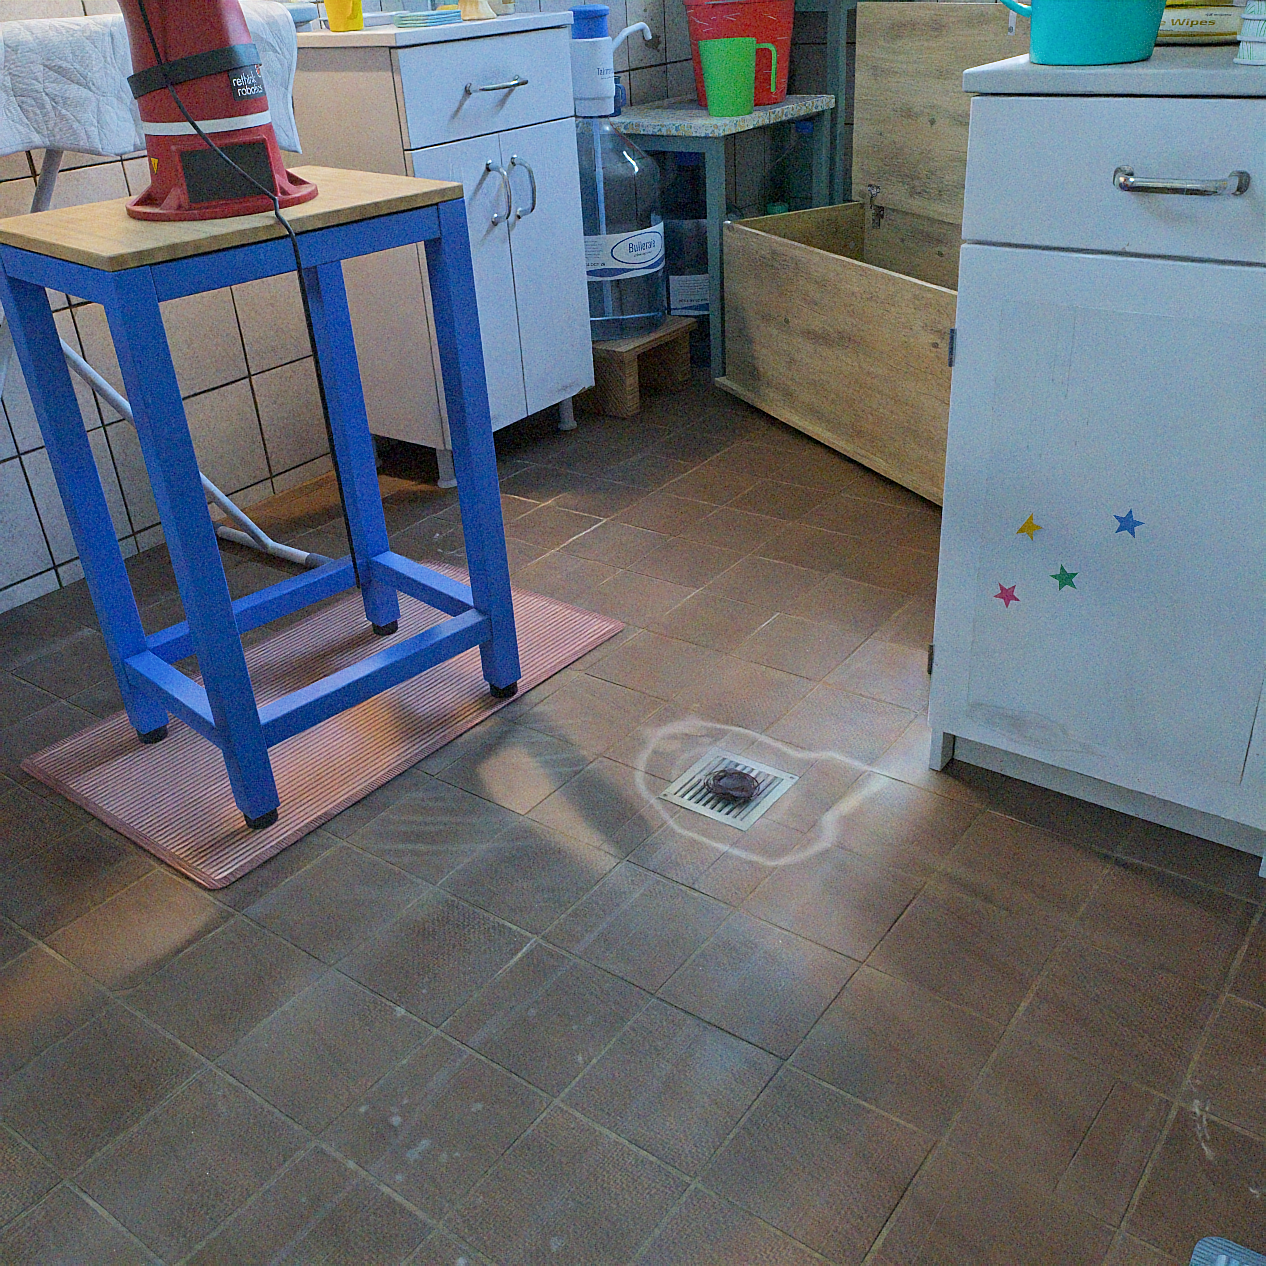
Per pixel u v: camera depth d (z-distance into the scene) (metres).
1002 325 1.228
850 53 3.383
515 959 1.297
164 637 1.668
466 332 1.493
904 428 2.269
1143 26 1.093
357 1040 1.210
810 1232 1.003
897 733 1.620
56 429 1.469
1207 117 1.047
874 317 2.267
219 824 1.524
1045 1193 1.022
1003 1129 1.078
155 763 1.651
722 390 2.906
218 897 1.411
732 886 1.376
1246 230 1.065
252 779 1.473
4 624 2.051
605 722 1.684
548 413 2.833
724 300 2.845
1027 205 1.166
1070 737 1.384
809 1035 1.184
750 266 2.627
